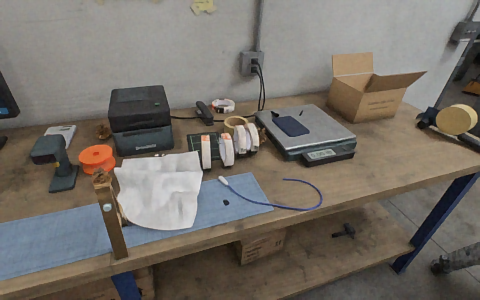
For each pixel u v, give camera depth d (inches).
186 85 45.32
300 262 49.03
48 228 24.57
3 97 31.28
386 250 51.77
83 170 31.54
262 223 26.02
